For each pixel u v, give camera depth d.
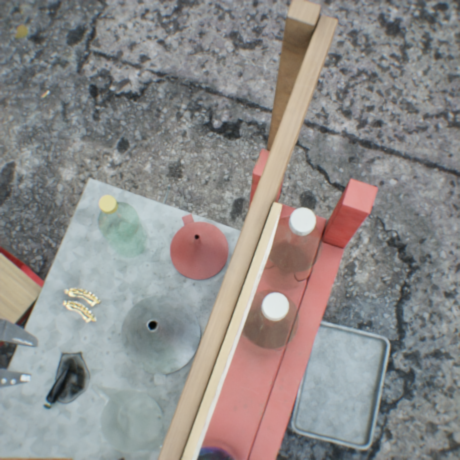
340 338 2.320
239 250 0.626
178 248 1.578
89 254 1.608
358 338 2.320
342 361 2.302
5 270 1.637
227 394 1.147
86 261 1.604
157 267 1.602
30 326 1.569
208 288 1.592
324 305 1.183
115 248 1.612
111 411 1.527
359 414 2.263
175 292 1.589
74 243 1.614
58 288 1.589
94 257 1.607
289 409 1.142
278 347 1.165
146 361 1.520
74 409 1.528
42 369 1.547
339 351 2.310
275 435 1.133
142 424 1.521
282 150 0.648
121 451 1.508
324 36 0.676
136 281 1.594
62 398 1.533
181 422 0.591
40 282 2.223
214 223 1.627
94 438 1.514
